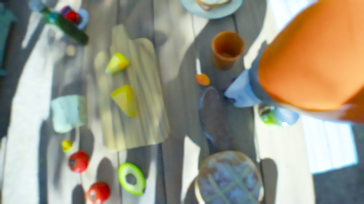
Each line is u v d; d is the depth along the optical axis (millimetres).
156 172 447
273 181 407
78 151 449
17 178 1288
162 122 454
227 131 433
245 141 436
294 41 129
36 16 1646
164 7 548
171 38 521
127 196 442
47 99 1401
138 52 504
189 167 440
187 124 463
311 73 115
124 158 464
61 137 500
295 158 411
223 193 336
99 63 514
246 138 437
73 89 528
